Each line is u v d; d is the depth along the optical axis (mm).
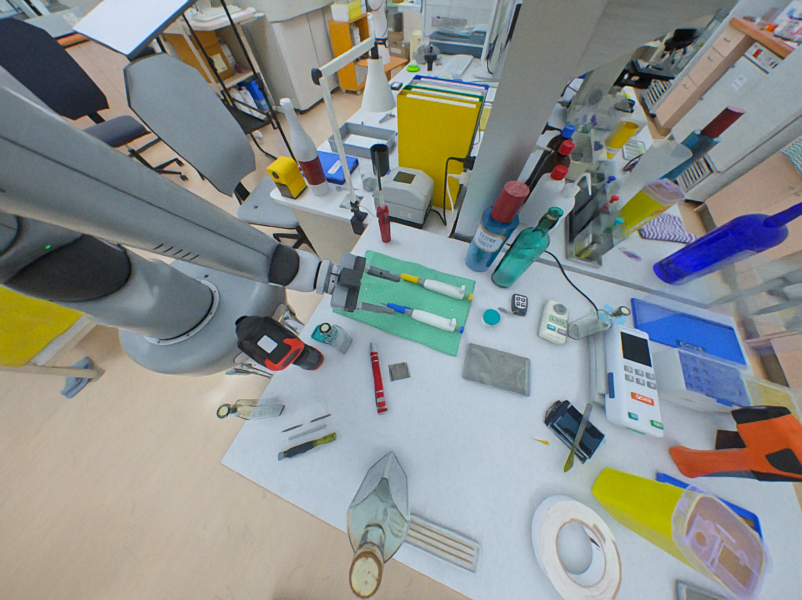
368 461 378
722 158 1624
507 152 405
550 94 318
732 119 566
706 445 389
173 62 819
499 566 316
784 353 1117
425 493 357
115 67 1919
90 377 1139
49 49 1354
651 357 405
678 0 270
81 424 1057
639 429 351
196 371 425
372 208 780
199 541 863
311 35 2346
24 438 1021
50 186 123
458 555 320
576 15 251
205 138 951
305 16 2209
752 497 352
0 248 196
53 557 826
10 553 825
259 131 2466
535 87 317
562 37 269
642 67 782
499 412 416
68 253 263
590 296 541
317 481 364
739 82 1715
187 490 942
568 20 256
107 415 1078
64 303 295
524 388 434
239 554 848
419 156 647
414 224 711
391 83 1340
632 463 377
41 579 794
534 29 271
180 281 392
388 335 490
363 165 909
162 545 855
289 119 600
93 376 1150
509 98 338
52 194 126
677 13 278
